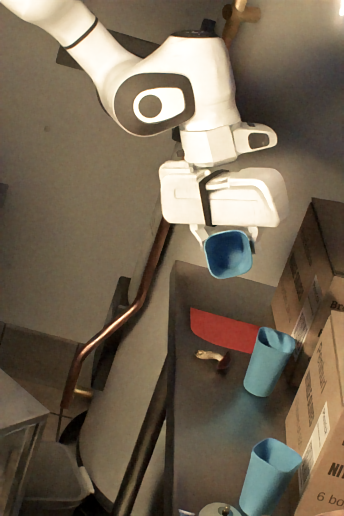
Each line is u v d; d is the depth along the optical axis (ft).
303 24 7.928
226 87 5.682
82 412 10.930
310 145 8.177
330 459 5.741
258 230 5.871
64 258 10.952
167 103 5.586
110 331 8.982
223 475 6.067
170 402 6.547
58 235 10.850
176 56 5.611
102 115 10.344
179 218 6.068
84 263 10.974
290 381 6.974
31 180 10.613
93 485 9.901
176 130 8.845
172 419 6.364
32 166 10.554
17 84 10.222
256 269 8.605
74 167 10.558
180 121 5.654
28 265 10.984
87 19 5.799
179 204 6.038
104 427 9.770
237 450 6.287
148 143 10.457
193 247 8.806
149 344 9.249
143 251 9.432
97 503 10.209
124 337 9.552
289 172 8.282
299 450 6.142
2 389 6.353
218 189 5.886
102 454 9.799
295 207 8.369
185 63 5.611
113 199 10.692
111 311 9.764
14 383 6.431
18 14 5.462
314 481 5.800
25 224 10.802
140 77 5.575
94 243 10.884
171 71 5.610
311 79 8.013
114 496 9.746
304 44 7.960
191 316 7.316
